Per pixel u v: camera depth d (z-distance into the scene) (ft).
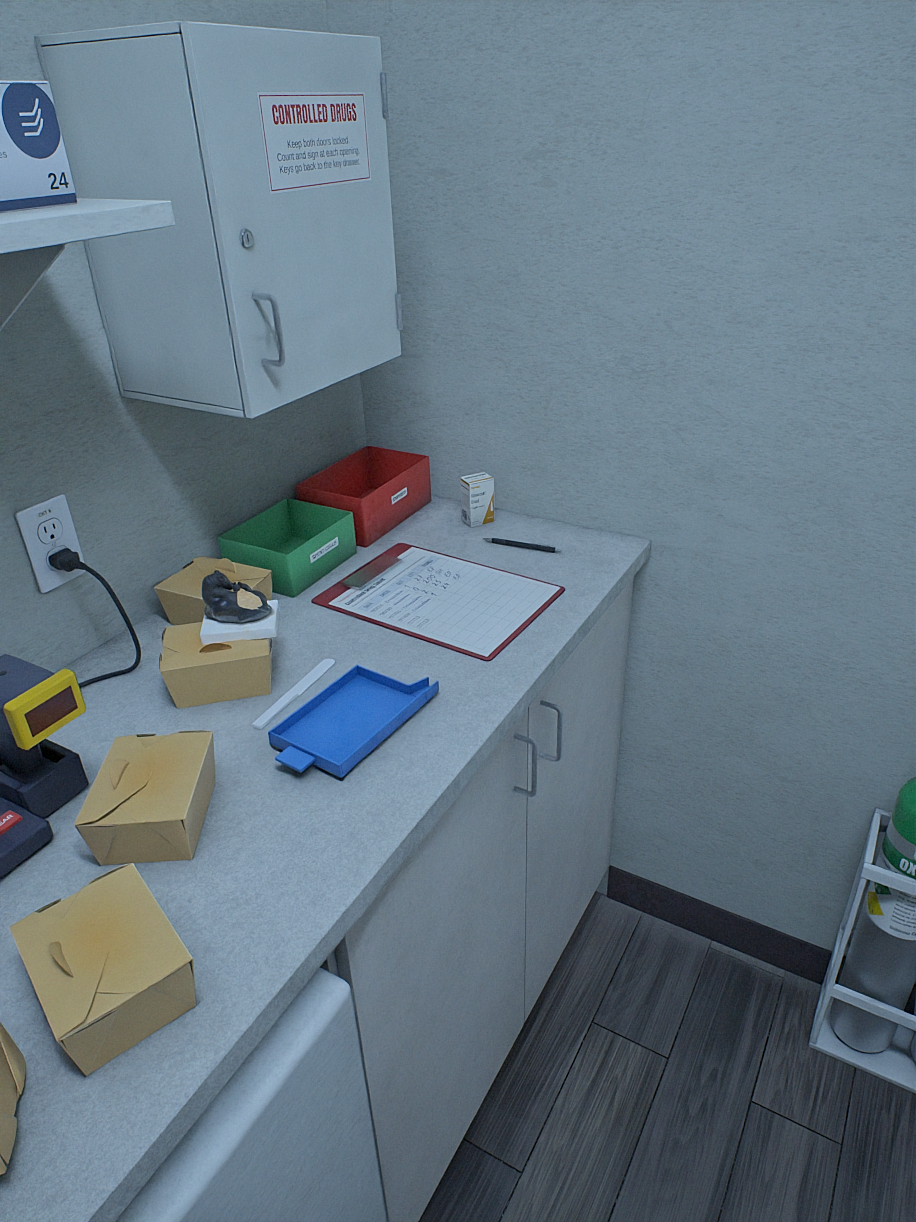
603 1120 4.823
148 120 2.915
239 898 2.599
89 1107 2.062
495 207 4.235
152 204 2.572
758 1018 5.331
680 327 4.050
